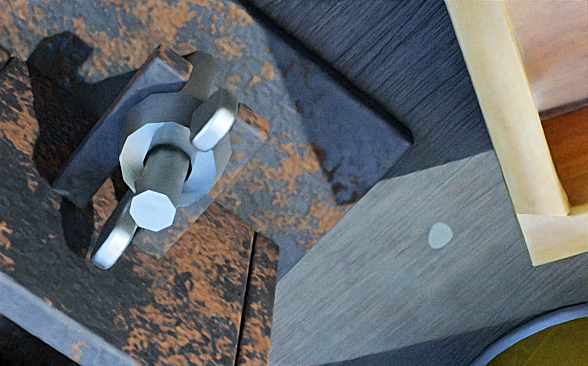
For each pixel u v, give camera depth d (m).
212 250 0.224
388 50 0.232
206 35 0.222
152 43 0.223
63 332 0.175
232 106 0.170
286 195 0.241
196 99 0.187
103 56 0.224
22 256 0.177
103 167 0.195
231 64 0.225
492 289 0.263
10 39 0.222
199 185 0.196
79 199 0.199
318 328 0.270
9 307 0.173
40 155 0.203
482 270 0.261
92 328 0.177
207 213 0.234
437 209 0.252
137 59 0.225
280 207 0.243
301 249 0.249
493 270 0.261
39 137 0.207
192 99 0.186
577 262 0.259
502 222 0.254
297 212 0.243
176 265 0.210
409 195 0.250
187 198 0.193
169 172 0.175
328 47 0.231
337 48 0.231
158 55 0.185
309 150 0.235
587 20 0.216
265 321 0.218
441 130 0.241
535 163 0.187
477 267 0.260
